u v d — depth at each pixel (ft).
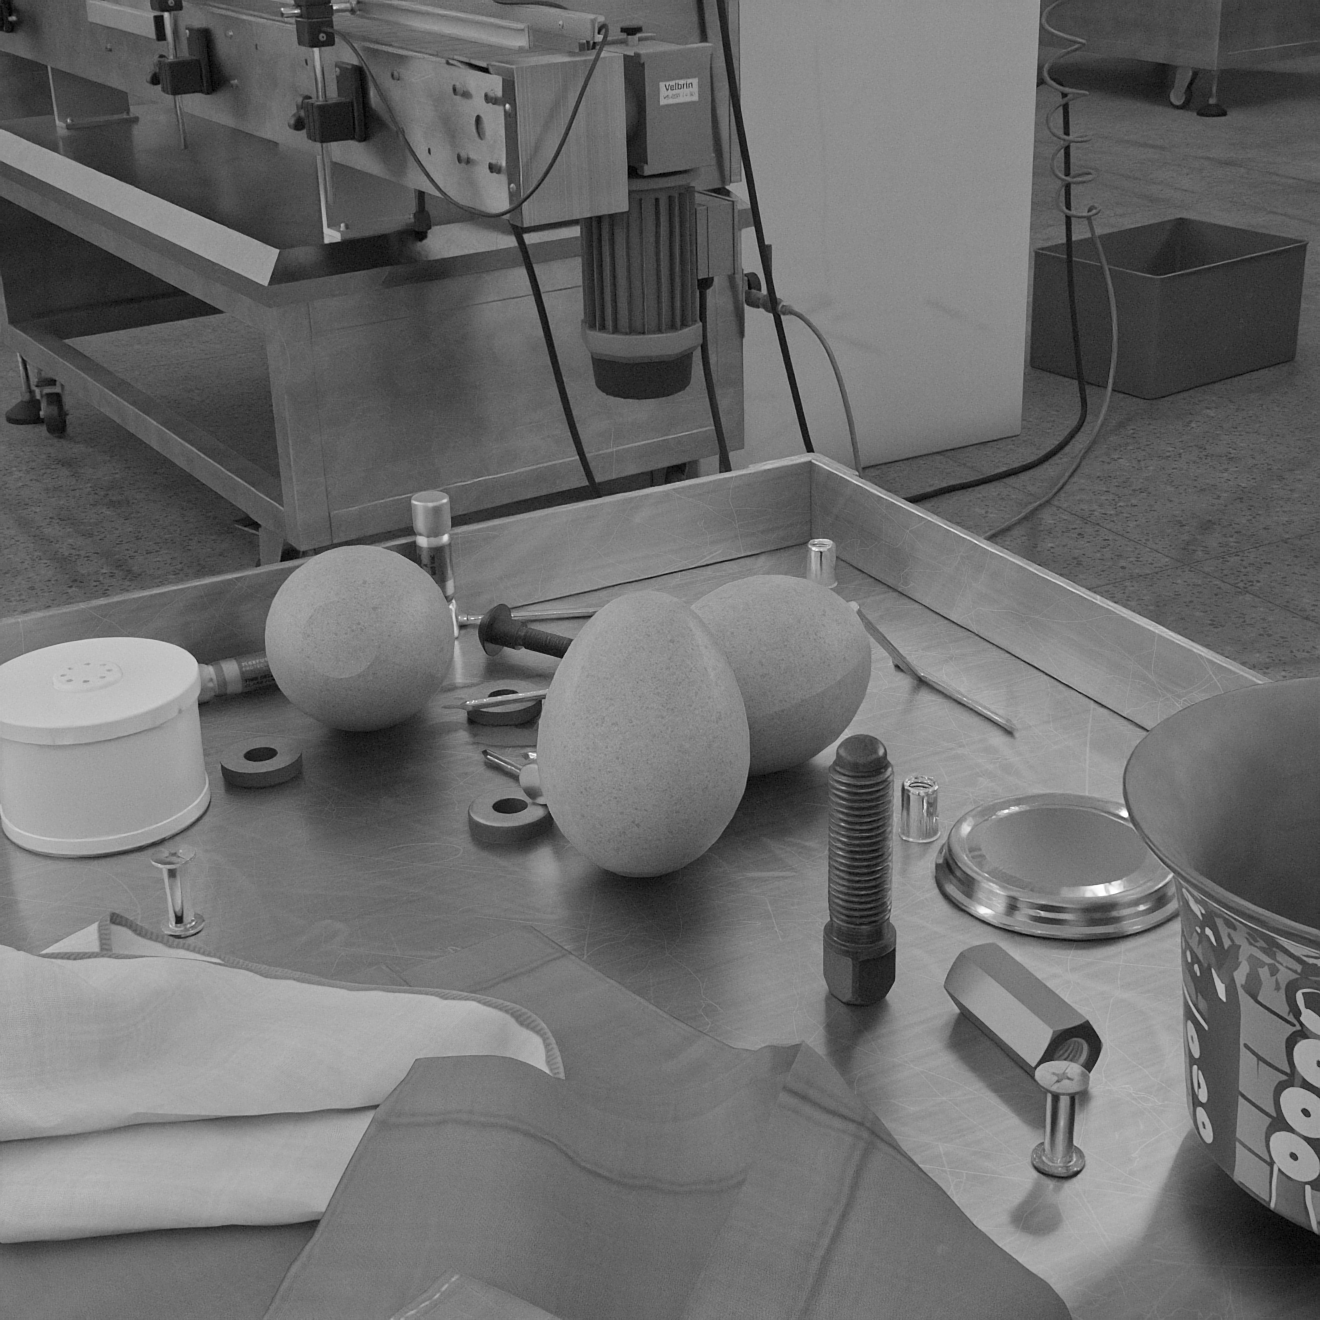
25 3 11.369
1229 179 17.709
